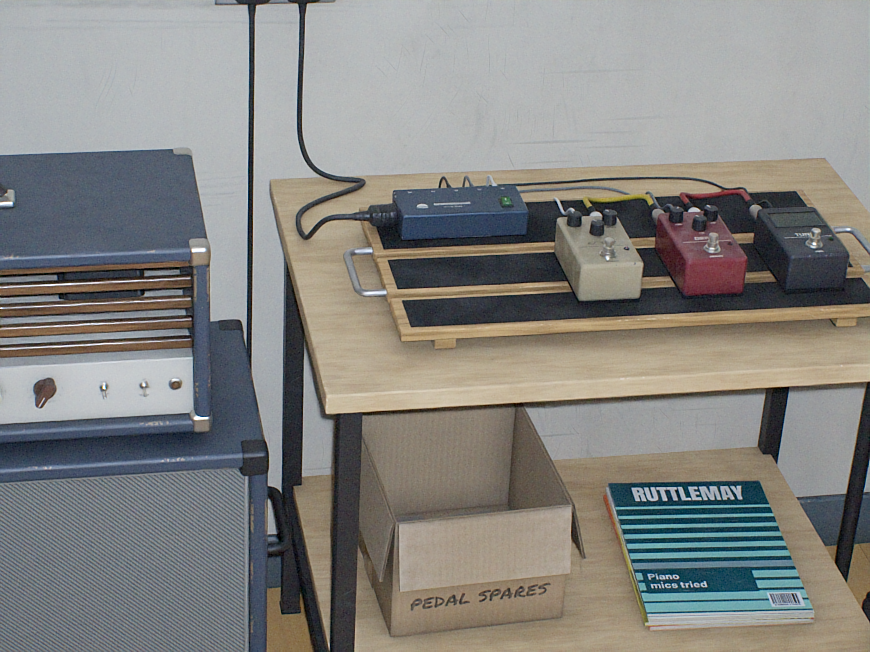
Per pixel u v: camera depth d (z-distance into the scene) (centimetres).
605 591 255.7
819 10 259.6
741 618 250.0
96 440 222.2
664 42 257.8
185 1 243.3
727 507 269.1
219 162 254.8
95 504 222.4
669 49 258.4
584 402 283.6
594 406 284.3
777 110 265.8
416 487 265.9
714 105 263.7
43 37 242.3
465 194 237.5
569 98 259.3
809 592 257.4
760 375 218.7
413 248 232.5
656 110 262.5
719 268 223.3
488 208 234.5
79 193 219.9
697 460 282.8
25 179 222.3
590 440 287.1
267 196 258.4
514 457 265.3
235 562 229.8
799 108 266.2
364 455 250.4
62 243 209.7
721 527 265.0
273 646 277.3
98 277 225.0
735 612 249.6
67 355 217.5
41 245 209.1
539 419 283.7
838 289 227.8
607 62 257.7
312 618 251.1
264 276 264.2
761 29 259.4
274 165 256.4
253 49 241.5
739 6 257.2
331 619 229.2
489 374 215.0
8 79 244.2
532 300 222.9
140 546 226.3
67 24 242.1
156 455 220.1
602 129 262.4
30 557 224.3
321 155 256.9
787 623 251.5
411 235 233.4
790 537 267.7
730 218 242.8
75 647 231.7
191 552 228.0
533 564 242.7
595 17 254.3
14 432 217.5
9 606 227.1
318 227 235.2
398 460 263.1
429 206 234.3
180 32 245.2
